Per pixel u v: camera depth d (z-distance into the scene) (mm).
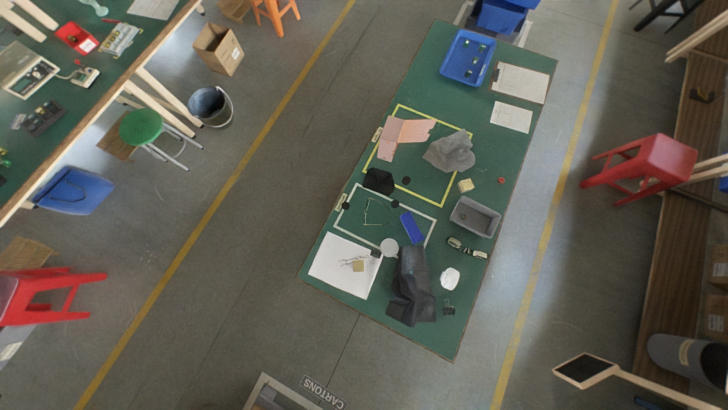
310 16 2563
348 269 1138
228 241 1938
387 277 1128
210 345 1740
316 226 1959
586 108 2207
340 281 1125
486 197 1223
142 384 1682
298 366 1695
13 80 1345
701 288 1673
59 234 1978
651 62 2330
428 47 1484
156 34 1550
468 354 1696
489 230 1150
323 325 1762
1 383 1699
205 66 2411
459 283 1116
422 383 1655
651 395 1613
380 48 2433
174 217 2000
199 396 1657
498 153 1287
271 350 1724
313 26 2526
